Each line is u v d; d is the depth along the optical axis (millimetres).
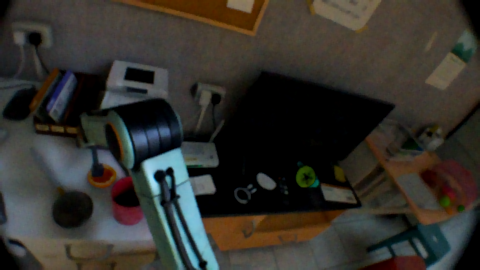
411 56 1046
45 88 626
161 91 704
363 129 1094
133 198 580
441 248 1261
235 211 886
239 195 945
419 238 1307
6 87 661
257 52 882
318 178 1189
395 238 1446
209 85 933
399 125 1477
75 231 475
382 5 825
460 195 1247
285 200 988
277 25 817
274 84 783
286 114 905
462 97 1411
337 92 873
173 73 875
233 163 1060
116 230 512
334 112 955
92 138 343
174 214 226
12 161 519
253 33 805
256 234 1135
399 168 1210
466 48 1071
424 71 1142
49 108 584
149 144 211
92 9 651
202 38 798
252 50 871
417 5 845
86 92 778
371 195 1479
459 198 1238
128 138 200
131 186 547
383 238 1760
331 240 1587
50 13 624
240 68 919
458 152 1646
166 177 224
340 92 876
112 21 692
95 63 778
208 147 1031
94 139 335
